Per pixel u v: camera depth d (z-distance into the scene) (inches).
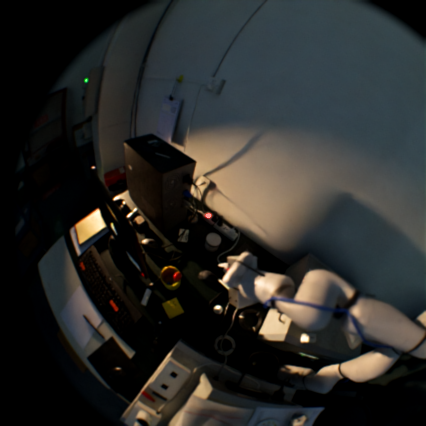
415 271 21.63
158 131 28.60
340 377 9.99
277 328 18.95
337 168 20.89
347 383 23.51
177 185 20.84
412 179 14.69
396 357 5.05
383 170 17.10
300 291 8.24
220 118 23.33
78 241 13.26
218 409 3.99
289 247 34.84
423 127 8.72
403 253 21.81
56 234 18.63
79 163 40.21
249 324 23.38
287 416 4.64
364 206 22.00
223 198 34.70
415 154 12.28
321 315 6.43
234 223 37.94
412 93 6.38
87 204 37.30
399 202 18.02
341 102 14.36
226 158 28.22
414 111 8.25
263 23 7.35
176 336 16.33
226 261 30.15
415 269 21.44
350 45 6.38
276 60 13.16
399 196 17.55
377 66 6.98
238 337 20.85
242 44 11.83
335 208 24.87
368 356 7.55
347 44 6.47
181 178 20.65
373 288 30.56
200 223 33.03
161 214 21.75
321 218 27.25
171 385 5.91
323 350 15.84
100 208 15.95
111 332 10.04
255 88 17.75
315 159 21.70
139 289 17.82
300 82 14.78
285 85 15.93
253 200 31.54
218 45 12.38
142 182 19.48
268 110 19.68
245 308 25.27
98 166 34.93
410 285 24.00
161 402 4.05
